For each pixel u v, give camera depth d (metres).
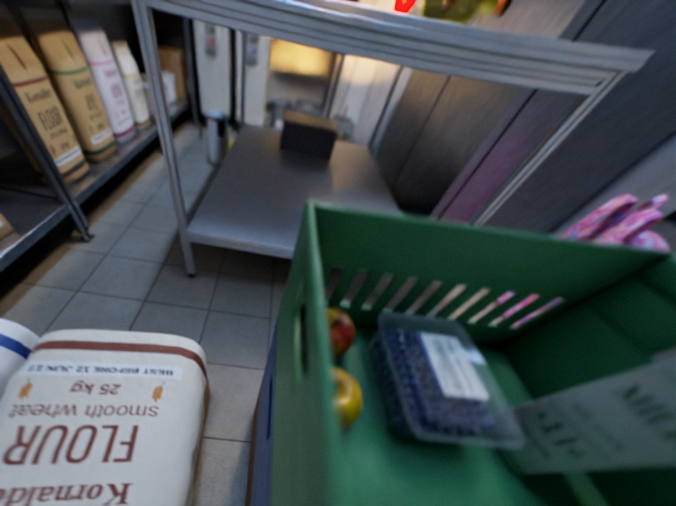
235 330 0.959
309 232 0.189
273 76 2.395
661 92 0.911
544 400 0.228
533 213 1.239
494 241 0.235
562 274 0.262
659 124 0.975
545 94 0.913
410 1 0.735
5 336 0.490
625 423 0.187
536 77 0.555
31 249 1.072
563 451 0.220
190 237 0.944
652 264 0.248
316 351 0.124
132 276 1.061
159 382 0.450
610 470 0.254
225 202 1.083
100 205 1.355
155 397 0.434
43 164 0.895
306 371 0.300
